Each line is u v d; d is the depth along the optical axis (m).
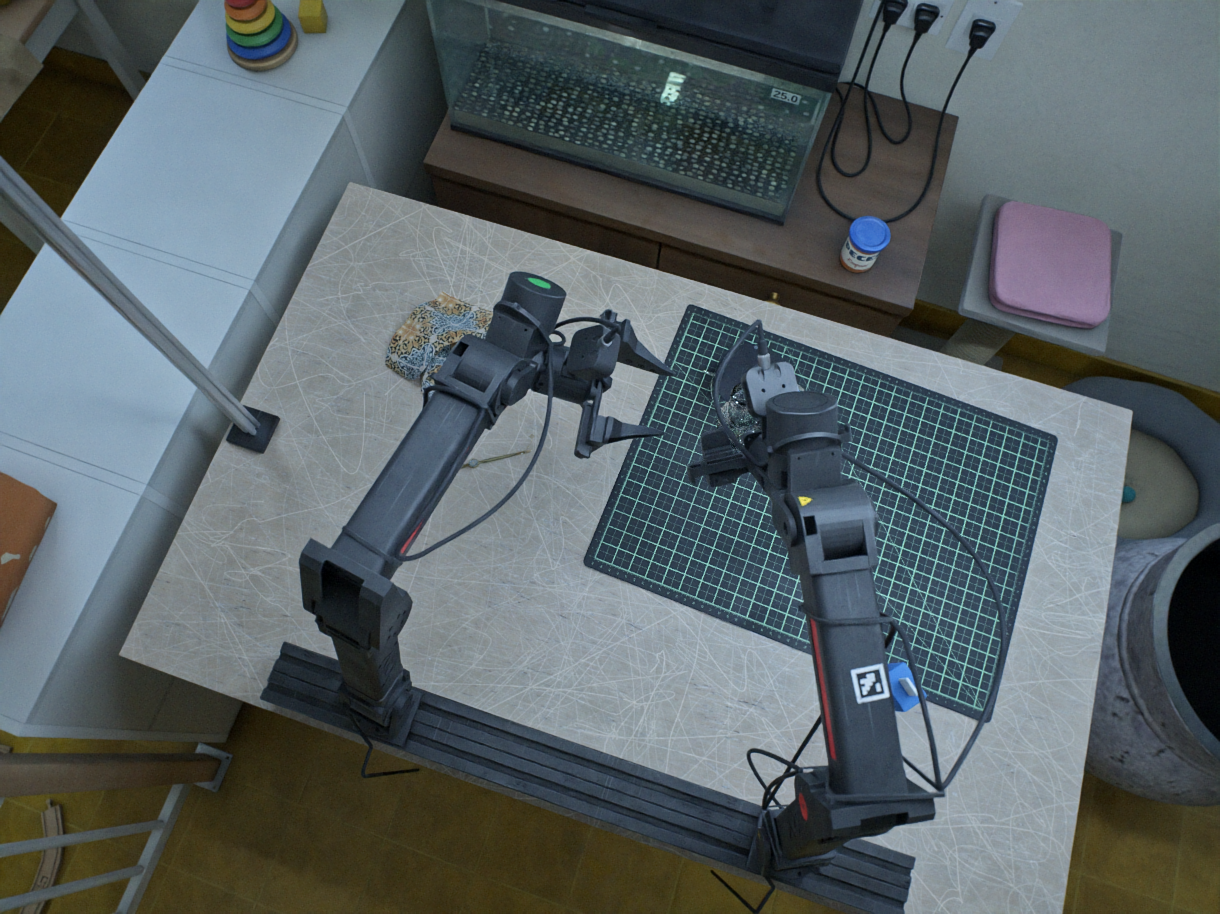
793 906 1.781
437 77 1.834
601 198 1.485
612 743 1.177
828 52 1.124
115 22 2.171
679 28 1.152
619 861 1.807
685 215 1.475
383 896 1.781
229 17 1.462
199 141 1.477
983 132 1.590
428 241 1.427
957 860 1.132
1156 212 1.620
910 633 1.226
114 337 1.356
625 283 1.404
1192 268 1.719
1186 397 2.099
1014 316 1.522
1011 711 1.194
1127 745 1.472
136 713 1.455
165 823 1.717
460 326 1.340
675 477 1.297
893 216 1.479
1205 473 2.000
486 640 1.220
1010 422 1.330
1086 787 1.859
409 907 1.775
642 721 1.187
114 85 2.432
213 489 1.288
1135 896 1.789
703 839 1.109
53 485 1.278
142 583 1.351
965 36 1.411
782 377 0.835
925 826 1.146
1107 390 2.018
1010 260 1.518
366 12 1.570
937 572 1.254
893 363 1.363
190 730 1.676
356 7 1.574
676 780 1.125
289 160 1.465
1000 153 1.622
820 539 0.714
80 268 0.849
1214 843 1.822
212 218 1.427
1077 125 1.504
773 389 0.834
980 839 1.141
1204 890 1.792
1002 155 1.625
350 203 1.449
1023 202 1.716
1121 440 1.325
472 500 1.286
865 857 1.103
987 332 1.720
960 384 1.352
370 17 1.567
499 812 1.836
